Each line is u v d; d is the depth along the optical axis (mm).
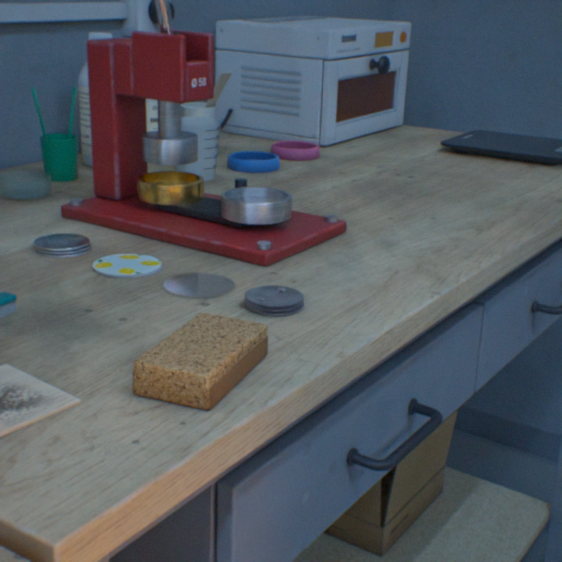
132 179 1139
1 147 1354
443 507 1805
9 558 485
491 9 2127
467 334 1044
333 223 1063
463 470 2278
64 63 1420
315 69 1547
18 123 1371
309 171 1399
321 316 824
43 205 1160
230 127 1683
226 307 838
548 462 2331
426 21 2222
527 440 2365
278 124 1620
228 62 1646
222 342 689
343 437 824
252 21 1653
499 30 2129
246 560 722
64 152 1268
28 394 656
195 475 594
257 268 948
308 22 1673
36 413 629
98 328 782
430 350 958
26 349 737
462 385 1067
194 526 716
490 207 1217
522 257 1078
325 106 1558
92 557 524
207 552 715
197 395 641
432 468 1764
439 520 1763
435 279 931
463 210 1198
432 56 2237
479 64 2176
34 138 1402
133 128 1121
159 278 909
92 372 699
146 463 576
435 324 990
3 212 1123
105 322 796
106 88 1085
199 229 1023
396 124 1787
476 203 1236
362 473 878
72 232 1052
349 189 1294
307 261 975
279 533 759
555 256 1274
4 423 615
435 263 981
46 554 503
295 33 1551
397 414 920
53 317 803
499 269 1019
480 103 2200
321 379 715
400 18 2258
